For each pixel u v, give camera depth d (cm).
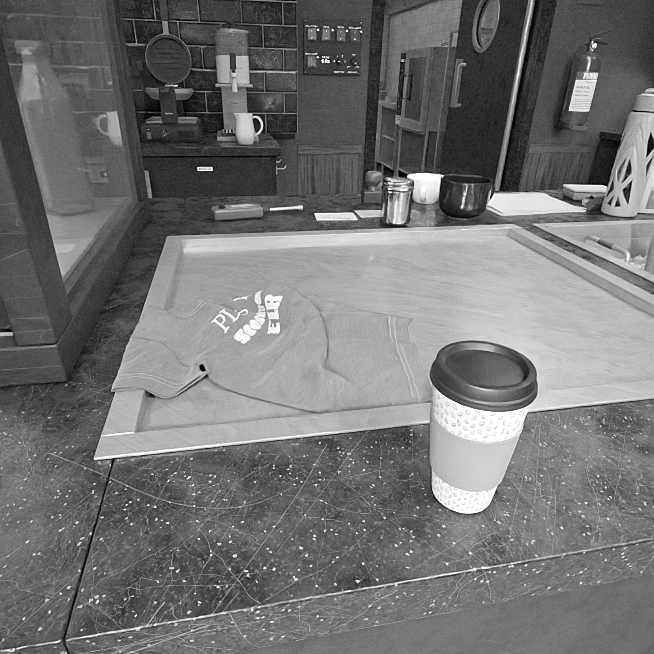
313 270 76.6
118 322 56.7
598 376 50.6
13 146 37.5
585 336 58.5
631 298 67.3
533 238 89.5
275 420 40.7
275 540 30.5
